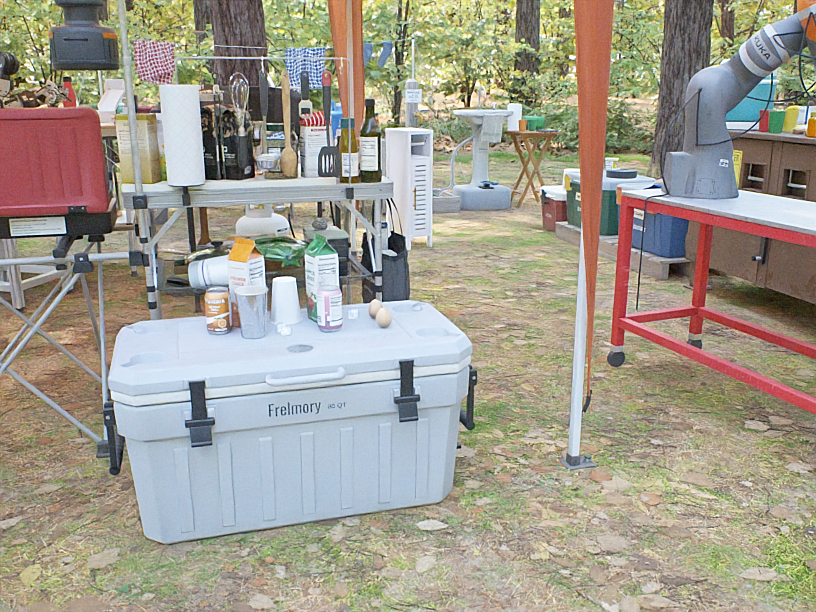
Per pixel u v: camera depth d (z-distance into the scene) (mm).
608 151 12194
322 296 2049
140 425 1833
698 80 2740
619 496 2193
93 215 2400
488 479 2290
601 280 4545
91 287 4403
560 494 2202
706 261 3207
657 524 2056
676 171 2839
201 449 1908
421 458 2086
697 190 2807
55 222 2375
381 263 2526
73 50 2061
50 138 2262
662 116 7827
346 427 1999
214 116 2295
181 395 1837
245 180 2344
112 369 1844
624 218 3004
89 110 2270
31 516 2096
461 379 2055
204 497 1951
